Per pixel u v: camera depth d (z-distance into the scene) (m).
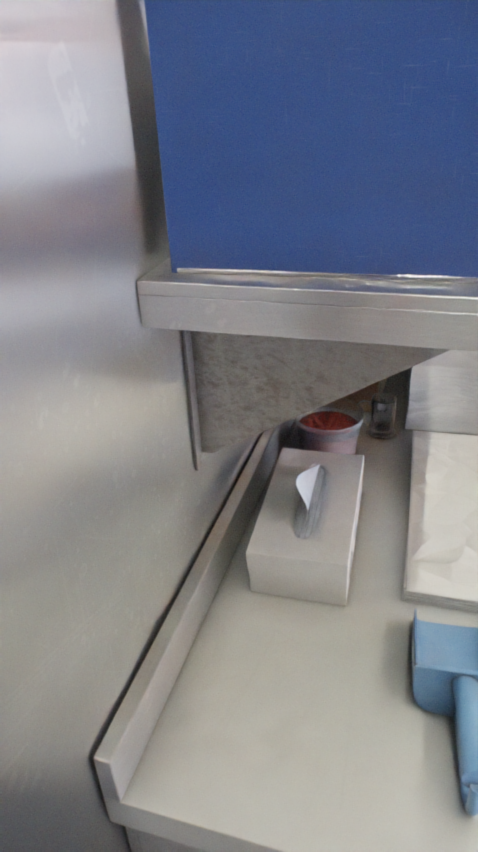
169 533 0.672
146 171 0.532
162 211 0.571
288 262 0.515
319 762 0.591
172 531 0.680
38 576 0.440
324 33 0.431
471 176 0.450
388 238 0.486
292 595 0.770
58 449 0.447
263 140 0.474
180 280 0.526
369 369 0.615
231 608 0.763
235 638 0.723
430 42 0.418
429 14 0.410
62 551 0.467
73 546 0.482
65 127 0.415
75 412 0.464
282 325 0.512
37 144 0.388
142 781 0.582
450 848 0.522
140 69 0.504
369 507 0.922
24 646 0.432
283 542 0.766
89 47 0.431
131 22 0.482
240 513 0.859
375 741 0.606
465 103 0.429
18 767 0.441
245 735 0.618
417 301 0.470
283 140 0.471
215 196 0.504
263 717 0.634
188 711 0.643
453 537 0.825
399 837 0.531
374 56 0.430
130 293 0.528
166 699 0.653
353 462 0.911
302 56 0.441
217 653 0.705
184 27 0.451
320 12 0.425
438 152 0.448
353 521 0.795
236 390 0.671
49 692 0.470
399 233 0.482
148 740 0.618
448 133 0.441
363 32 0.425
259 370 0.651
